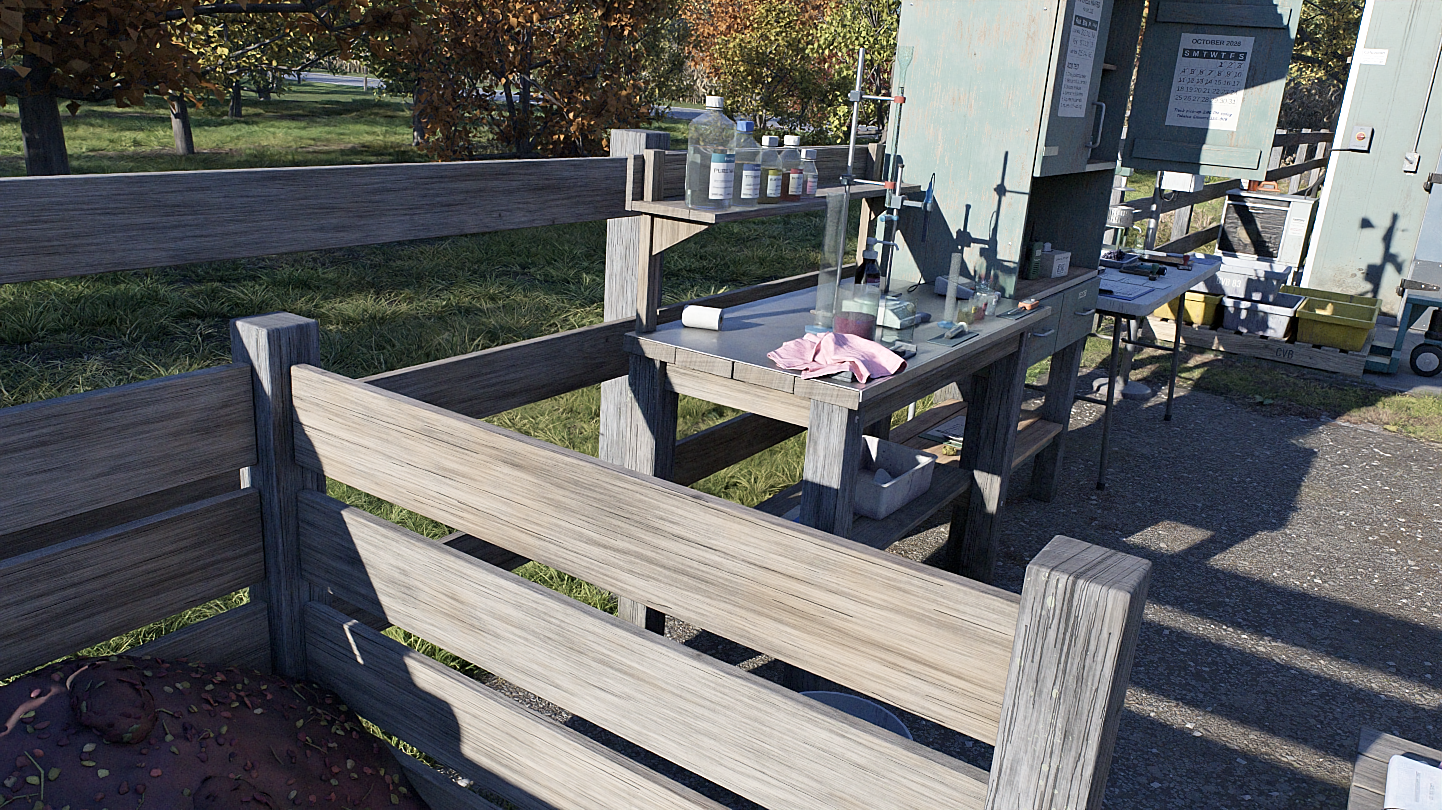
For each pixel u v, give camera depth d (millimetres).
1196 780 2286
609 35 9626
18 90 6166
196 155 11589
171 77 6751
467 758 1483
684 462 2854
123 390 1363
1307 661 2820
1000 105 2798
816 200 2352
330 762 1465
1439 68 7145
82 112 17648
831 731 1115
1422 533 3764
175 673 1400
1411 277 7422
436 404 2057
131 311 5337
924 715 1046
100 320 5030
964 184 2899
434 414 1363
